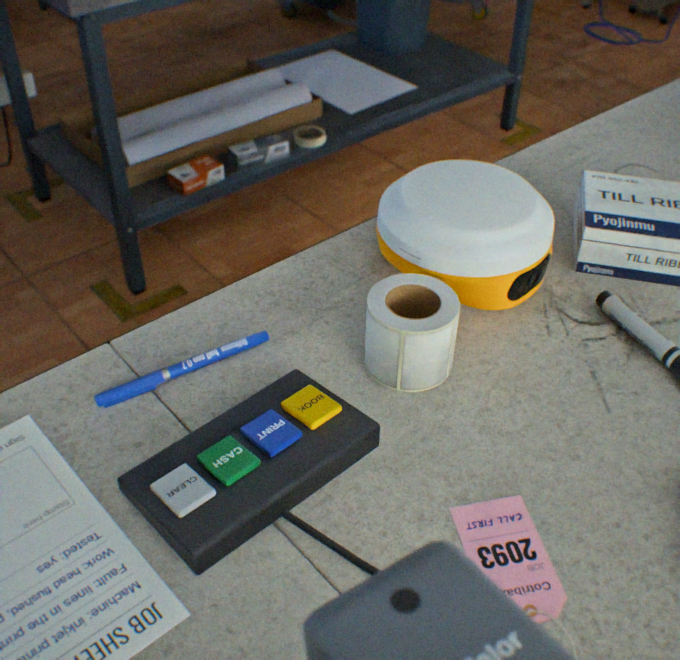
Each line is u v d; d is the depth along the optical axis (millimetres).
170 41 3465
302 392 569
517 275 643
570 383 610
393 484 538
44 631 453
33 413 584
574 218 773
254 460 518
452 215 638
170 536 486
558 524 513
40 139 2326
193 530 483
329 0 3550
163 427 575
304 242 2312
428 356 580
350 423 549
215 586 479
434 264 635
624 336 651
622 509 522
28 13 3755
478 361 628
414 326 567
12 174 2605
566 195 815
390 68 2710
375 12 2729
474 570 270
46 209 2444
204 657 445
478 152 2721
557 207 797
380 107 2482
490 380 612
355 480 540
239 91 2375
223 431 551
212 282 2170
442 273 637
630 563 491
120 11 1684
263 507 496
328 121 2408
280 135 2234
